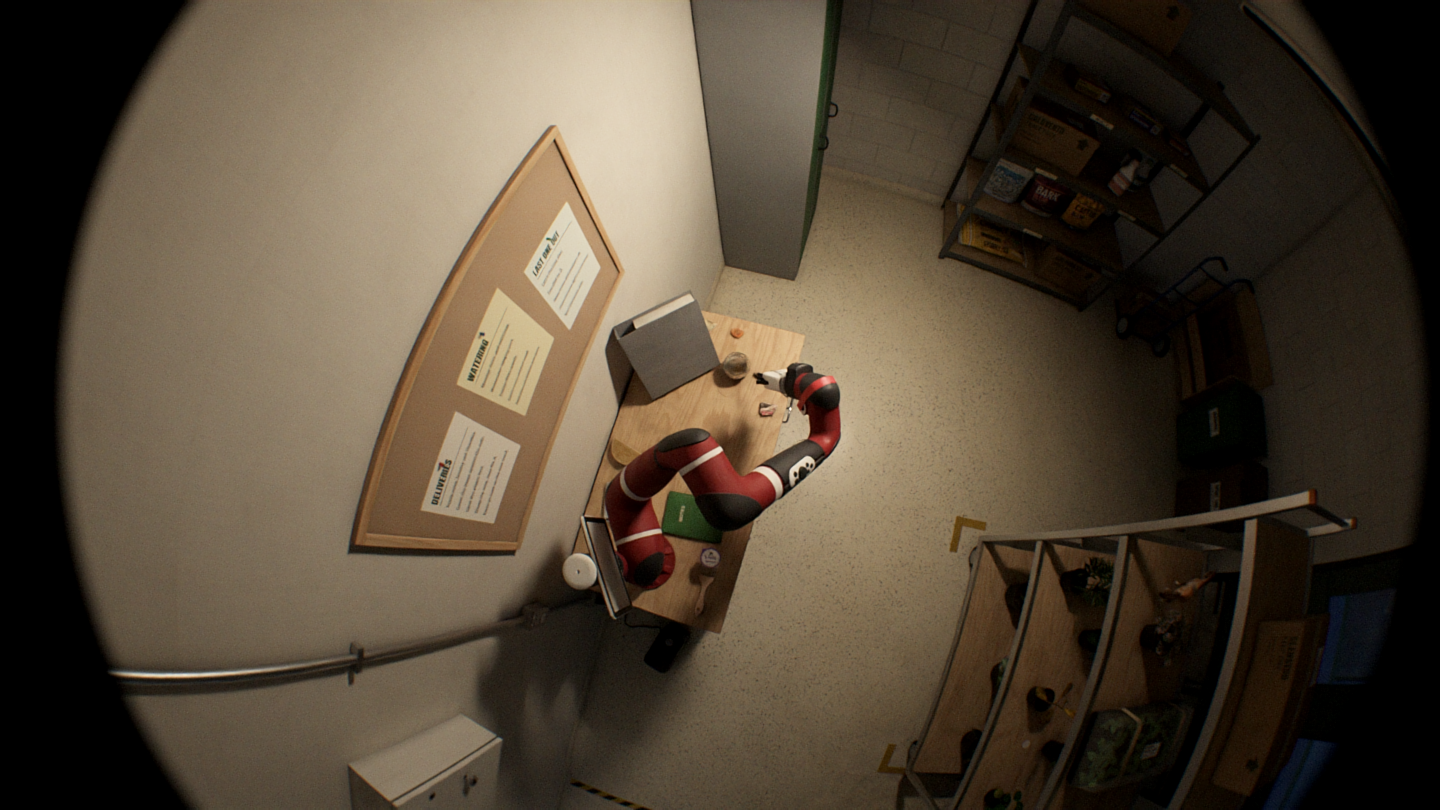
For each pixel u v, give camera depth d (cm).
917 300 253.4
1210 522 61.1
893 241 266.9
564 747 169.2
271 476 34.4
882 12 153.6
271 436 34.1
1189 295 217.8
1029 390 233.9
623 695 193.3
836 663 195.9
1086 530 114.9
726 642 201.6
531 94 64.9
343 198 37.2
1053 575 138.2
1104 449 220.2
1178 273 212.5
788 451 104.9
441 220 57.7
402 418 59.8
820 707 188.8
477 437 82.4
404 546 62.8
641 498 109.0
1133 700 77.8
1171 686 76.2
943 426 230.0
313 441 42.0
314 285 37.2
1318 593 64.8
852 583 208.1
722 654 199.7
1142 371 234.3
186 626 15.1
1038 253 244.9
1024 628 131.9
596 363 134.6
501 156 65.4
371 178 40.5
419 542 67.1
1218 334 204.4
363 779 39.1
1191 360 231.0
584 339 120.3
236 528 27.6
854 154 258.8
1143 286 221.4
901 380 238.7
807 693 191.6
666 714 189.9
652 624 205.2
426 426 66.3
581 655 176.8
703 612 139.4
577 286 107.8
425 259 57.2
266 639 29.9
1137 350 239.2
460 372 72.9
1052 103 143.7
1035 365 238.5
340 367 45.4
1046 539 139.2
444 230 59.2
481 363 78.5
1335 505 69.5
